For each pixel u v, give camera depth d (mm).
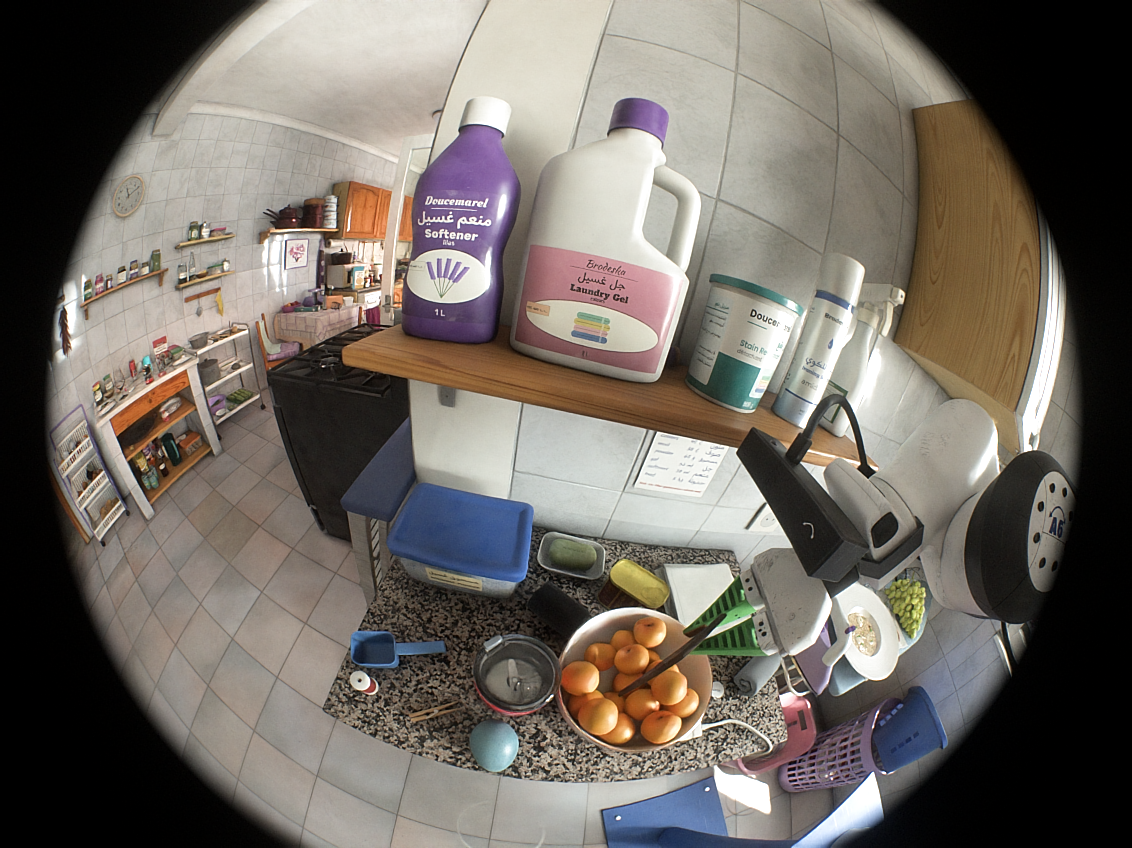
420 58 786
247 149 751
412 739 181
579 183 202
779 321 226
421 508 420
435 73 1003
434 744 185
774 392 411
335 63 527
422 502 431
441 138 273
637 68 206
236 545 824
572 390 237
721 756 184
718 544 586
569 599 396
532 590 448
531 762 191
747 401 271
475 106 172
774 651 147
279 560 914
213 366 1207
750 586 202
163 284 581
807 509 111
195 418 1034
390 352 236
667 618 340
